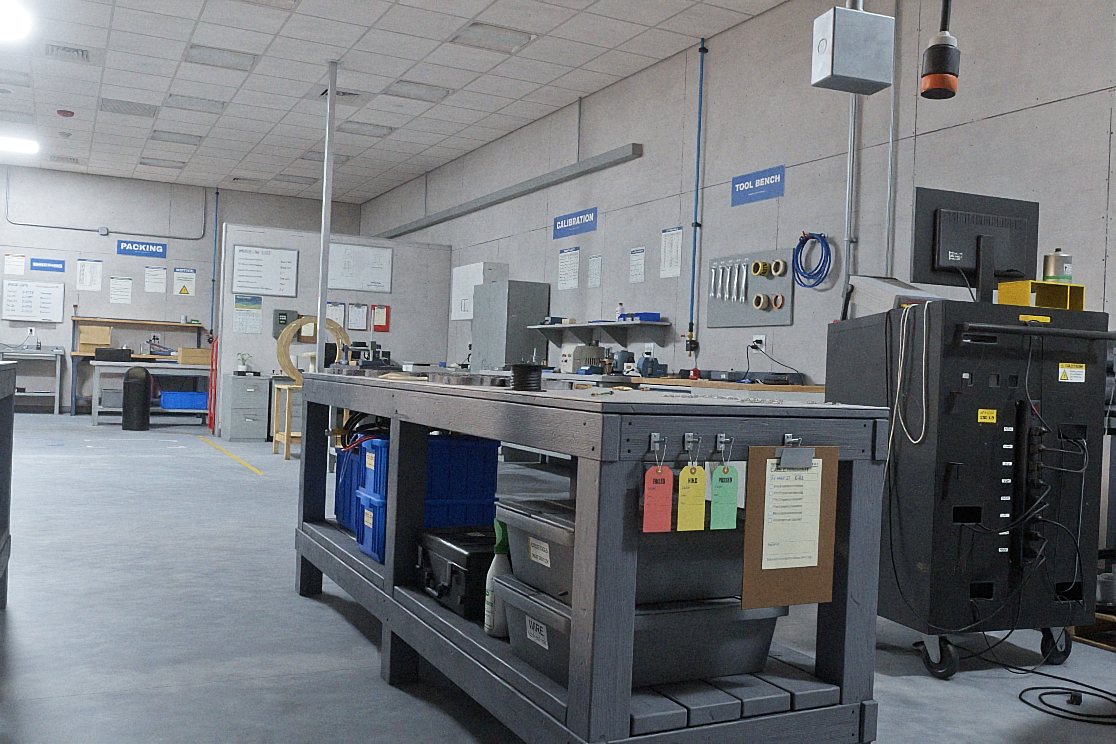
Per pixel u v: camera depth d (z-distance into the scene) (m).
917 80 5.766
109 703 2.590
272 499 6.497
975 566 3.100
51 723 2.431
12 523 5.180
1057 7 4.951
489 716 2.624
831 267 6.358
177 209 15.146
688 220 7.830
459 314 11.384
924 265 3.454
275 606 3.692
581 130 9.510
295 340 11.689
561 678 1.988
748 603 1.919
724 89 7.462
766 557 1.935
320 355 8.636
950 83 1.579
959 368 3.069
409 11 7.344
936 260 3.447
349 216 16.355
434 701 2.723
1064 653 3.340
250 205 15.635
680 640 2.033
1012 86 5.176
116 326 14.791
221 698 2.669
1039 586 3.185
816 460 1.986
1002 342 3.121
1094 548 3.259
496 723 2.574
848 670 2.073
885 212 5.955
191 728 2.443
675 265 7.966
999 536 3.129
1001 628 3.138
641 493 7.283
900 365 3.209
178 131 11.600
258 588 3.969
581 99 9.533
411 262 12.314
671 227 8.045
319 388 3.706
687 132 7.887
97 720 2.466
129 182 14.830
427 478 3.187
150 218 14.974
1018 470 3.135
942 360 3.047
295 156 12.776
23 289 14.207
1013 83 5.171
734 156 7.322
